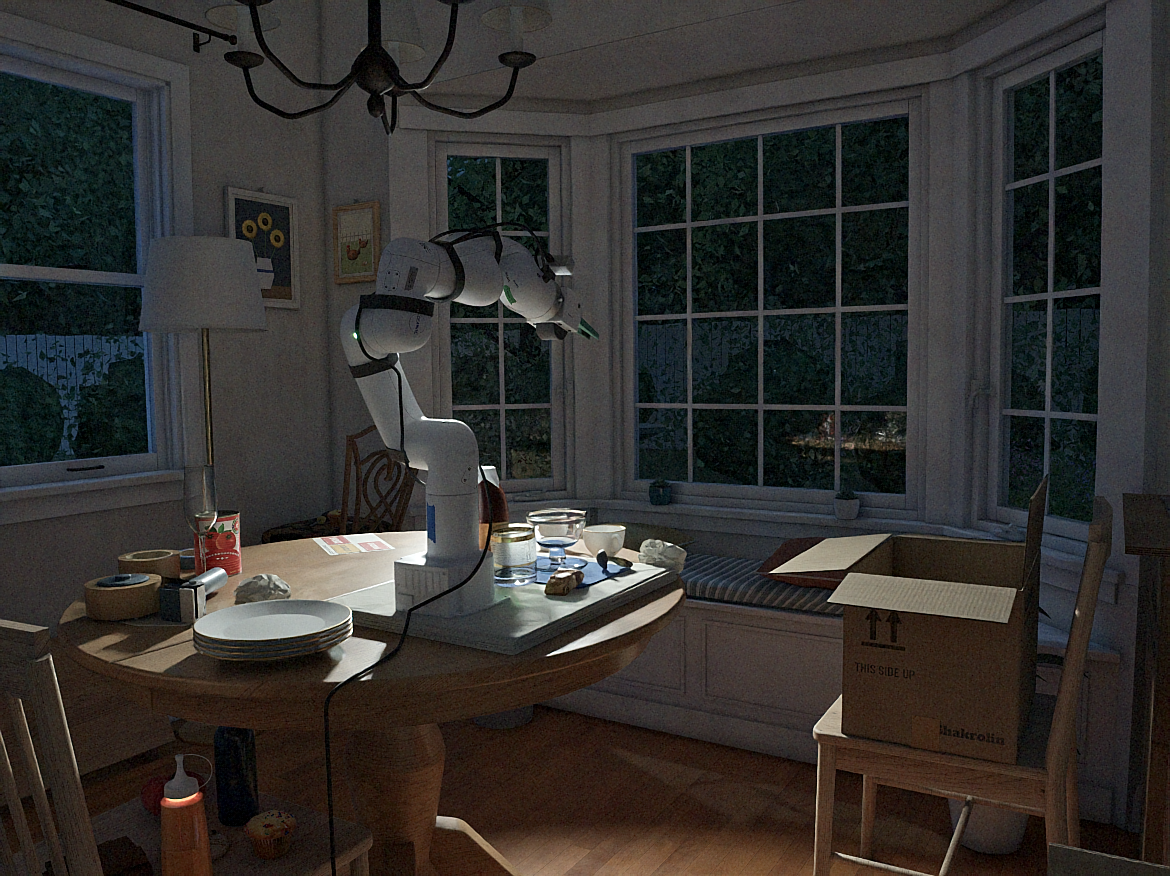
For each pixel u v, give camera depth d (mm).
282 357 3336
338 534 2975
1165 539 1530
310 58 3395
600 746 2743
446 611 1314
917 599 1505
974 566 1922
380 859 1621
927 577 1974
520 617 1320
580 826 2256
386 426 1419
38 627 937
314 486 3486
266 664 1183
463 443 1351
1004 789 1550
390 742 1587
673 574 1622
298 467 3416
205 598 1412
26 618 2570
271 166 3262
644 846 2155
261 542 3279
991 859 2056
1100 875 366
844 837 2176
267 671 1155
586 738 2804
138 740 2622
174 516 2975
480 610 1355
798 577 2606
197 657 1213
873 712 1650
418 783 1599
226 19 1663
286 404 3359
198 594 1386
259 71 3200
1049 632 2342
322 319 3494
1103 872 366
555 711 3032
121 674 1177
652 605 1462
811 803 2355
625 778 2523
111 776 2542
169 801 1138
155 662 1191
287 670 1158
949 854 1703
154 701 1243
